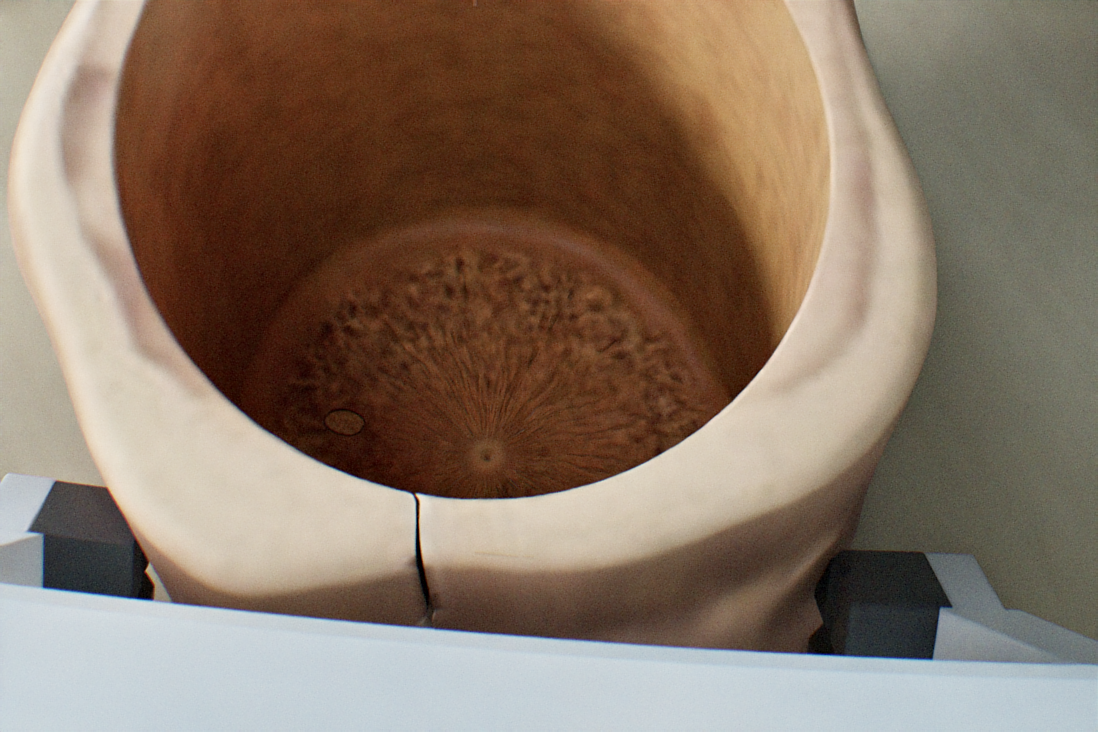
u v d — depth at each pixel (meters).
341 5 0.221
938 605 0.199
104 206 0.177
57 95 0.181
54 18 0.291
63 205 0.176
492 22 0.231
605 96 0.239
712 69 0.217
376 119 0.245
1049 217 0.291
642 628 0.190
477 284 0.269
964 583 0.205
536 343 0.266
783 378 0.176
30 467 0.261
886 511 0.270
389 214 0.268
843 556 0.210
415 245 0.271
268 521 0.166
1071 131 0.297
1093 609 0.266
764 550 0.184
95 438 0.168
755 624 0.209
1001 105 0.298
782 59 0.199
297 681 0.146
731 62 0.212
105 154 0.179
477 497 0.256
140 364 0.171
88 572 0.189
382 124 0.247
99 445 0.168
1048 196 0.292
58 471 0.261
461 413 0.261
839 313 0.179
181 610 0.156
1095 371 0.281
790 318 0.210
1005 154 0.294
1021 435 0.276
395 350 0.264
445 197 0.268
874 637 0.198
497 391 0.263
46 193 0.177
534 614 0.181
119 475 0.167
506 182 0.265
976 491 0.272
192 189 0.215
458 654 0.155
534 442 0.260
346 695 0.145
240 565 0.164
